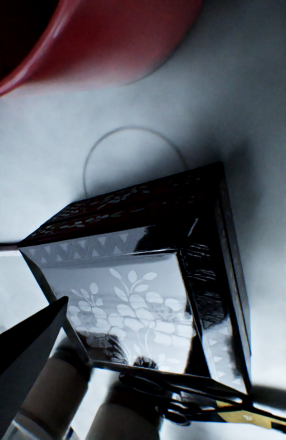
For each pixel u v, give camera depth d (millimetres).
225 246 103
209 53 111
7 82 54
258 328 170
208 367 119
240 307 122
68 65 59
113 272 115
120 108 137
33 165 182
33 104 158
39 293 260
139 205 118
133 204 123
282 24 97
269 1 96
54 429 235
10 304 298
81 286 129
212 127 124
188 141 131
